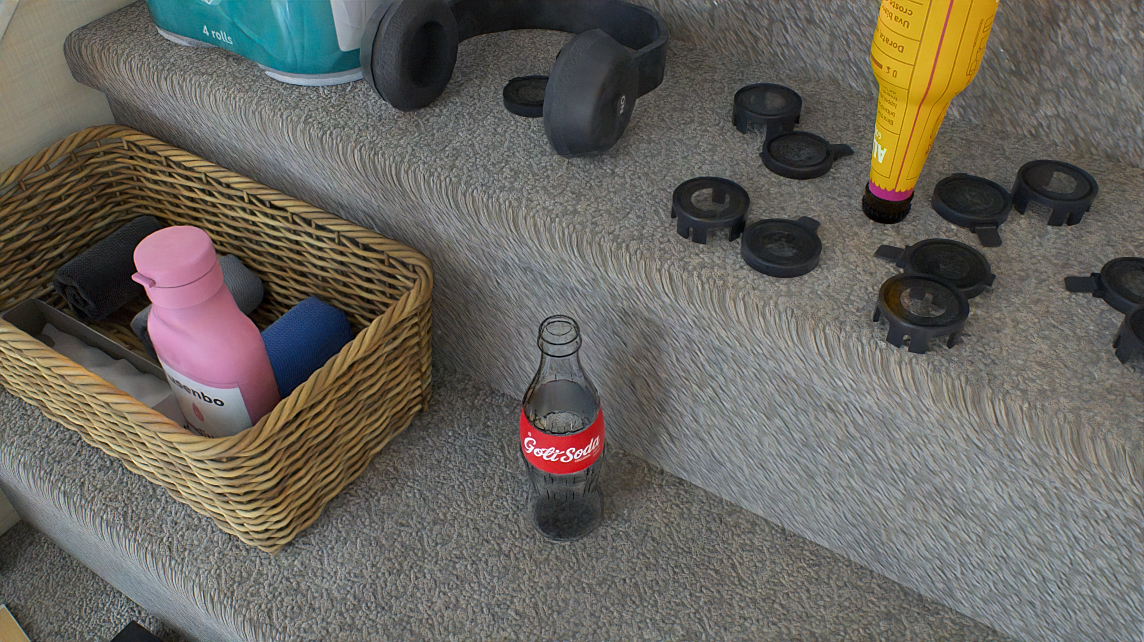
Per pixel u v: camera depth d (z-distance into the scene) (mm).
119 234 769
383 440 670
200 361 537
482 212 584
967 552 552
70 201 764
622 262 544
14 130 740
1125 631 521
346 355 575
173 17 705
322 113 653
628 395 642
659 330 586
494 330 683
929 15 455
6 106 727
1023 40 588
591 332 624
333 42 655
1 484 832
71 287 747
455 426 700
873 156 536
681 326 543
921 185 584
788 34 672
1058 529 505
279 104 663
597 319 612
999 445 468
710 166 601
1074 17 565
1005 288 514
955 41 461
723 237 549
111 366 714
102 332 766
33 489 677
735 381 575
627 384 635
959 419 472
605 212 568
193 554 623
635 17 699
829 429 555
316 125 643
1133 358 475
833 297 511
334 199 697
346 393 598
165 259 508
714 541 626
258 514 580
